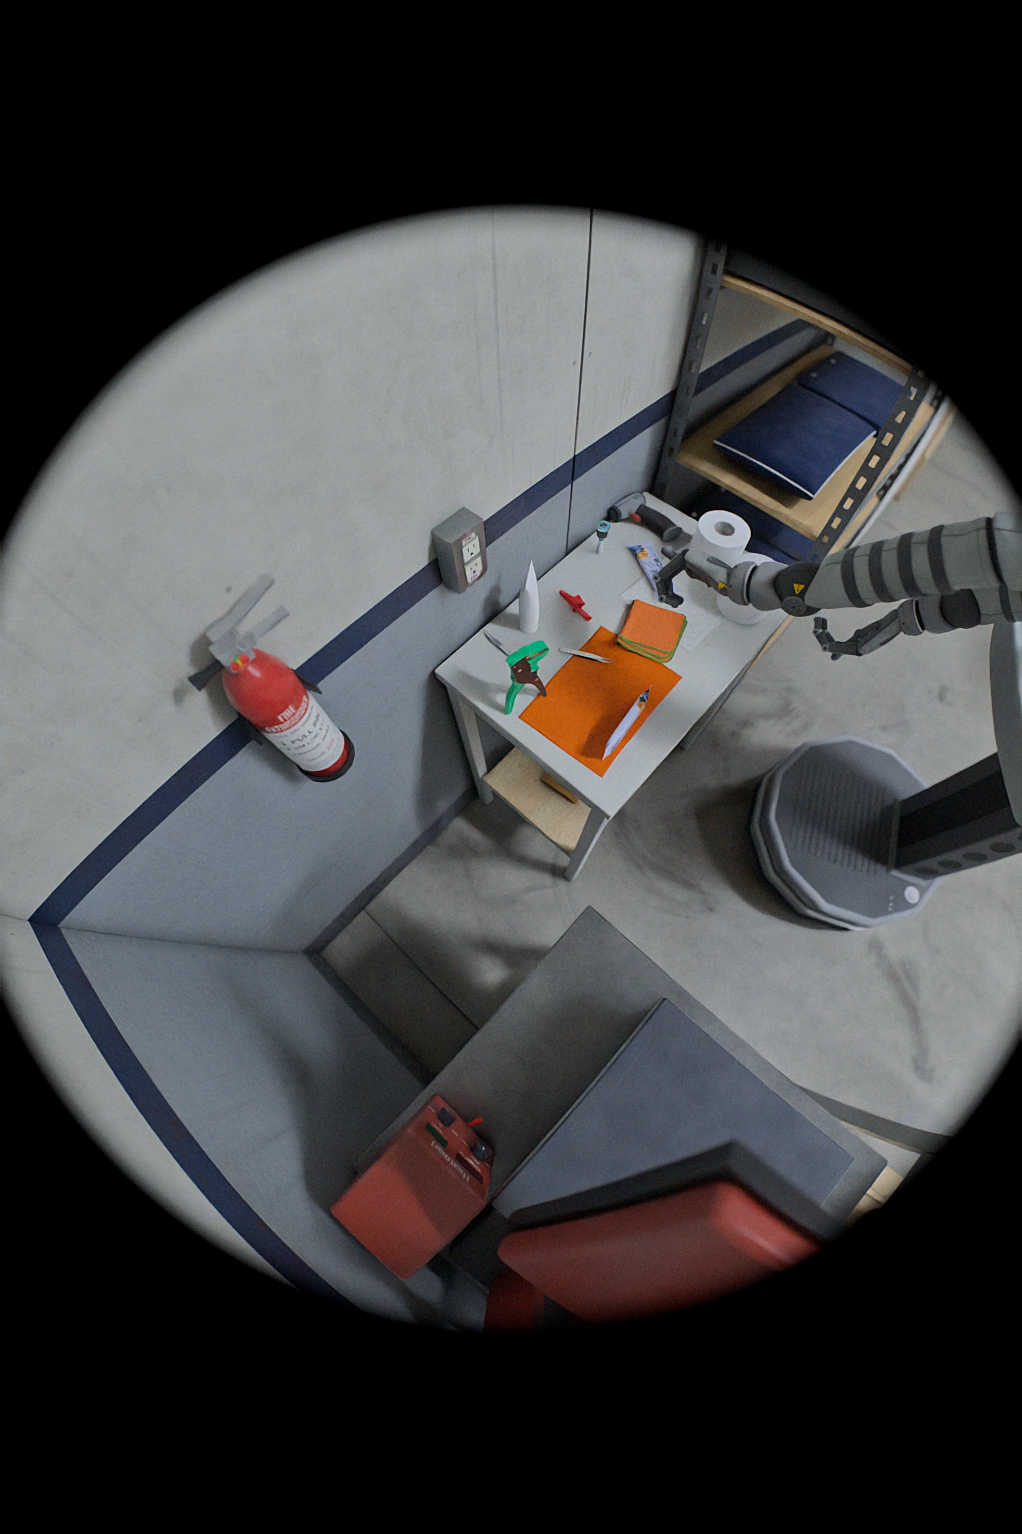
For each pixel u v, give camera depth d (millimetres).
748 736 1869
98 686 487
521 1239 446
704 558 741
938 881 1391
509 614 1039
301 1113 775
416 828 1535
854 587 571
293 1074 862
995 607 628
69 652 438
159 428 374
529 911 1641
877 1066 1425
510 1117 765
